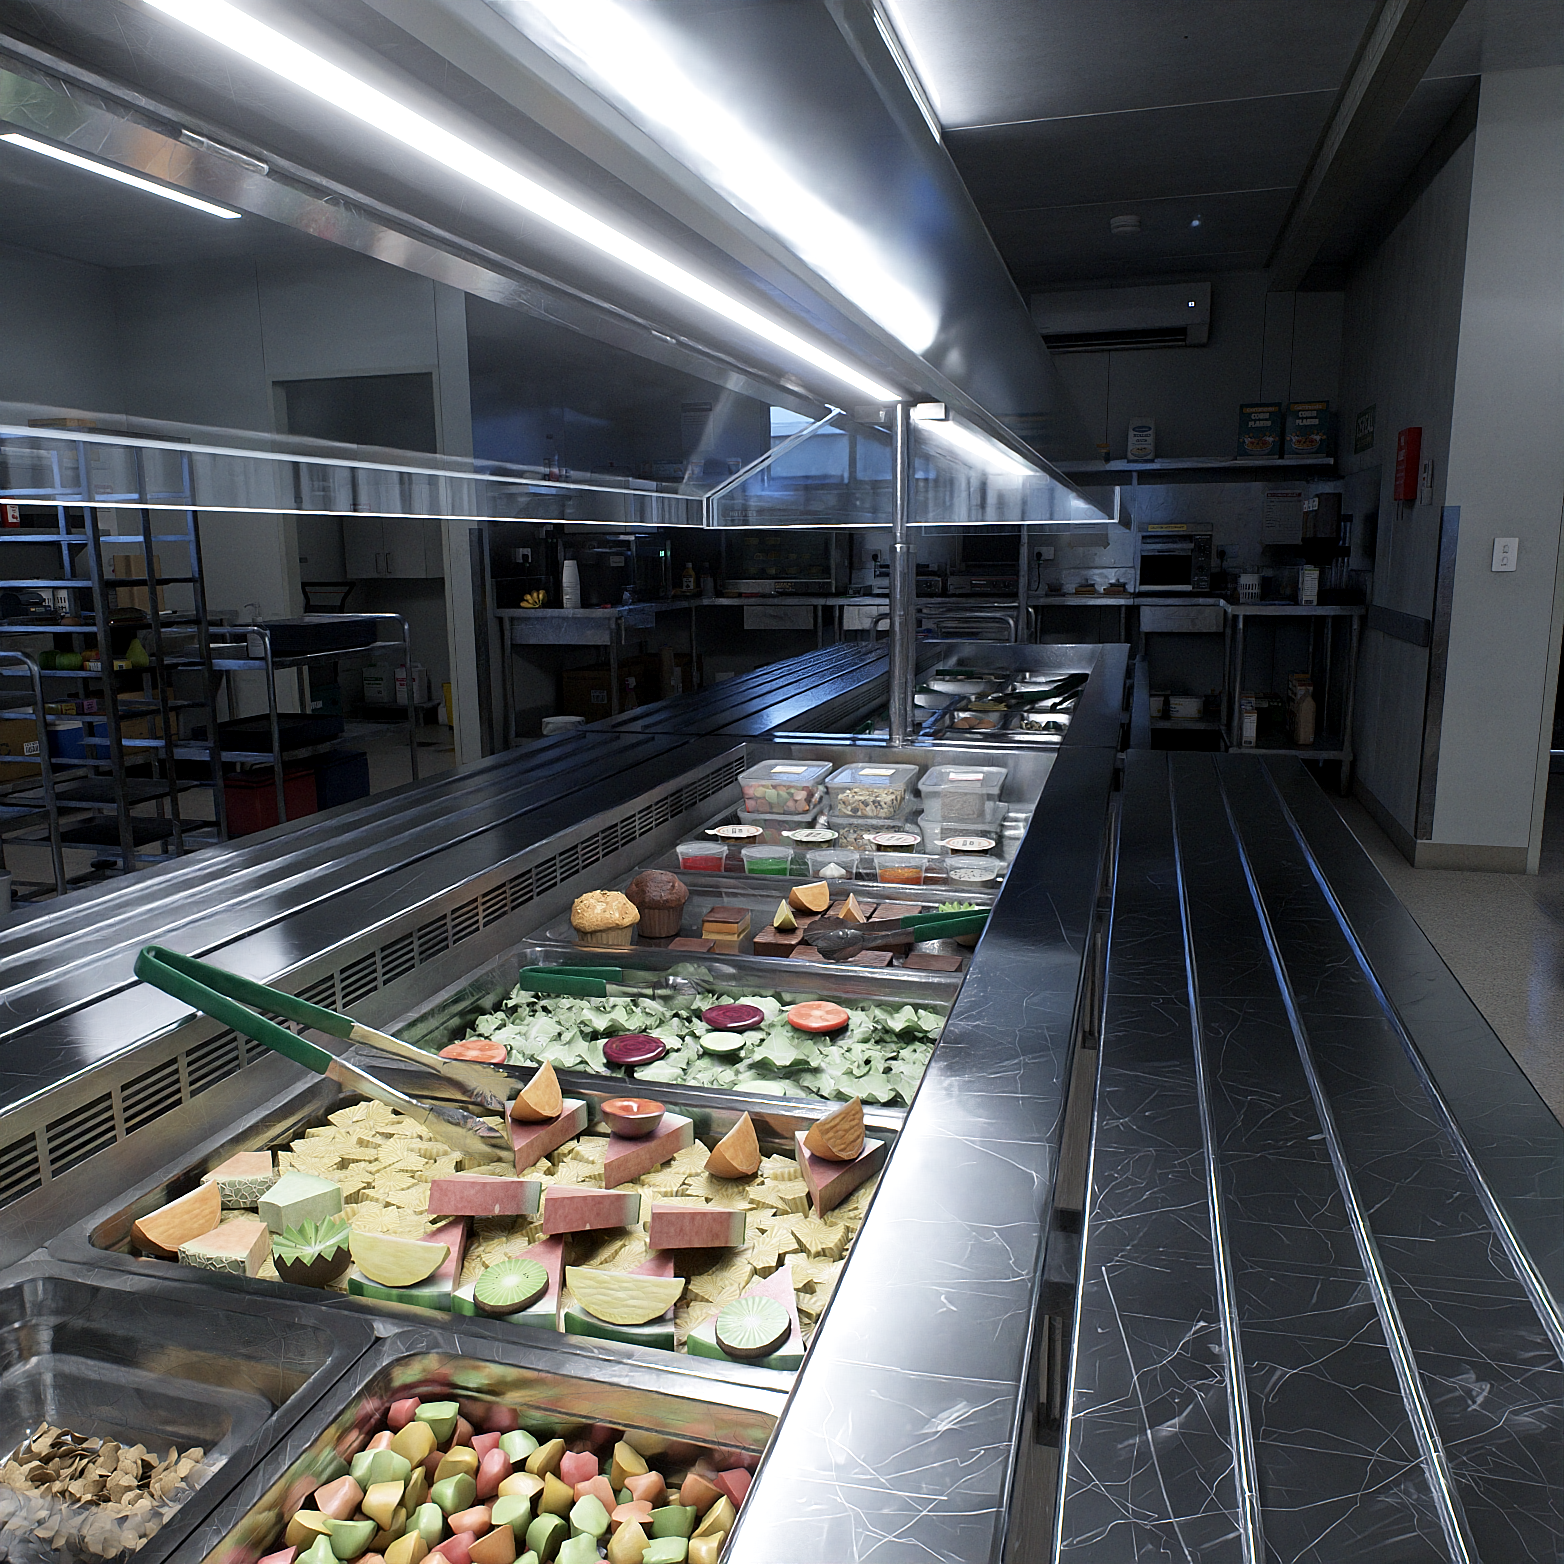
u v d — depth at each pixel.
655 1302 0.711
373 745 7.834
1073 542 7.503
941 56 3.896
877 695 3.302
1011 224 5.954
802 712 2.581
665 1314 0.722
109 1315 0.752
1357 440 6.226
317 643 4.588
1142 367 7.227
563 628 6.444
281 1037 0.928
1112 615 7.521
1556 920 3.950
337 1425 0.637
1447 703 4.470
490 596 6.446
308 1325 0.712
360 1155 0.970
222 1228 0.821
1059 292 7.068
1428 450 4.654
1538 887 4.328
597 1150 0.972
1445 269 4.500
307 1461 0.614
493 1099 1.013
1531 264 4.161
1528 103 4.083
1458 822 4.530
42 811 3.360
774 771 2.020
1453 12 3.295
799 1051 1.137
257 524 6.648
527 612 6.413
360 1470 0.628
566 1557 0.581
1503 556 4.329
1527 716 4.406
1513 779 4.454
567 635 6.445
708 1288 0.788
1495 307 4.212
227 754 4.340
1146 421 7.079
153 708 3.887
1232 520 7.236
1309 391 7.006
